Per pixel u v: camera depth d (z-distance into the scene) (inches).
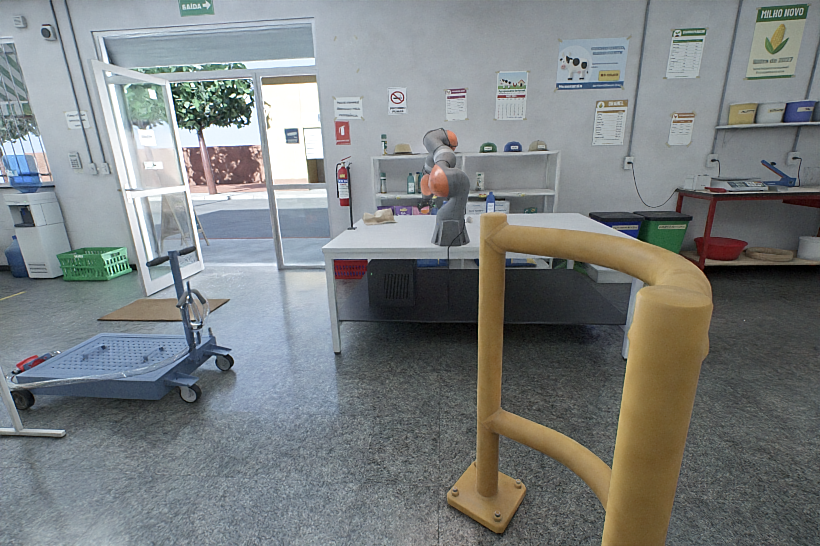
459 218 90.11
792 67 141.91
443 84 153.36
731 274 154.82
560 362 93.96
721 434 68.79
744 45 141.24
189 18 154.16
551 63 148.09
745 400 77.79
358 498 58.12
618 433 21.67
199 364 91.53
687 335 17.79
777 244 160.22
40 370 83.68
